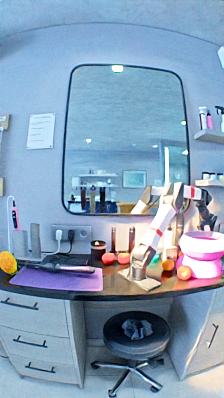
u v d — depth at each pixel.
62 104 0.987
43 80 0.973
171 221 1.043
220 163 1.047
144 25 0.978
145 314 0.851
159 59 1.003
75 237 0.996
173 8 0.730
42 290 0.567
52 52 0.965
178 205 0.741
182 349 0.747
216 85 1.029
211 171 1.046
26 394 0.484
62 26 0.954
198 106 1.027
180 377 0.649
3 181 0.979
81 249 1.024
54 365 0.597
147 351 0.577
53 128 0.986
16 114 0.974
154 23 0.938
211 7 0.604
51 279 0.658
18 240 0.856
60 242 1.016
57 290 0.581
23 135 0.983
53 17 0.846
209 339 0.629
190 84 1.020
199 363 0.638
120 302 1.006
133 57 0.994
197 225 0.971
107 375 0.749
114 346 0.618
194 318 0.719
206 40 1.004
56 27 0.952
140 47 0.993
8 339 0.581
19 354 0.587
